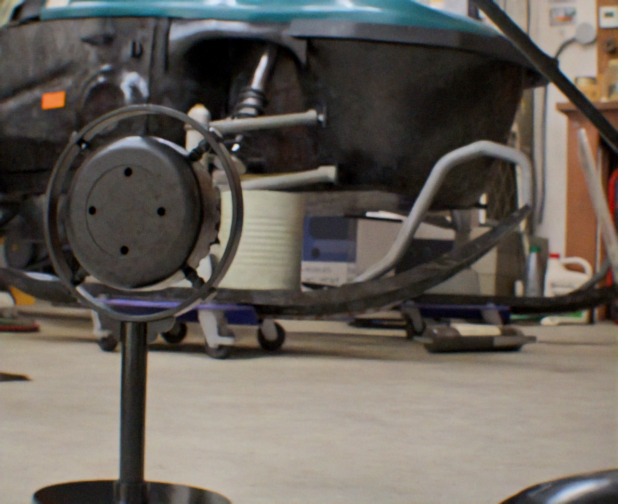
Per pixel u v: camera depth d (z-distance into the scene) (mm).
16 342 1975
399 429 1016
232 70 2399
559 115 5234
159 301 1954
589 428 1039
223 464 783
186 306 570
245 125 2101
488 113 2218
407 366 1833
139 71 2294
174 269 565
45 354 1732
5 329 2240
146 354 580
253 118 2179
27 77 2503
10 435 852
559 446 916
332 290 1880
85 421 970
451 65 2131
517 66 2223
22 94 2521
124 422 575
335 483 725
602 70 5105
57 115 2416
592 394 1391
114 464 755
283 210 1930
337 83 2176
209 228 575
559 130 5230
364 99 2155
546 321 4241
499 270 4574
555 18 5265
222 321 1860
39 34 2492
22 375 1348
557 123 5237
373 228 3378
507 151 1877
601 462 826
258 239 1918
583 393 1404
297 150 2274
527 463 823
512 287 4741
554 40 5264
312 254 4056
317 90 2200
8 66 2556
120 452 576
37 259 2931
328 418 1085
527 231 5102
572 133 4468
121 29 2328
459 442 937
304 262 4071
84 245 576
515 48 2111
